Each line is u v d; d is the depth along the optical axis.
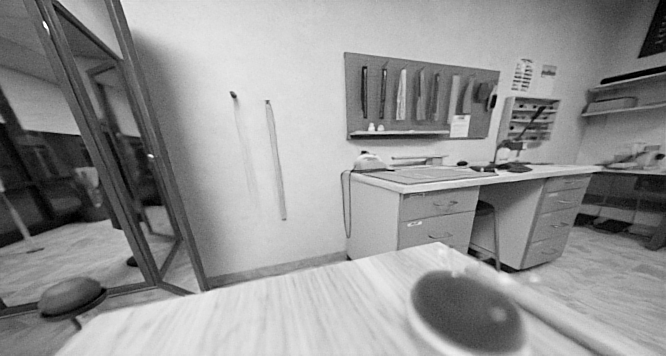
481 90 1.353
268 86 1.011
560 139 1.888
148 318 0.194
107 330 0.182
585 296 1.040
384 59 1.132
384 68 1.102
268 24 0.939
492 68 1.411
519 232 1.148
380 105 1.163
